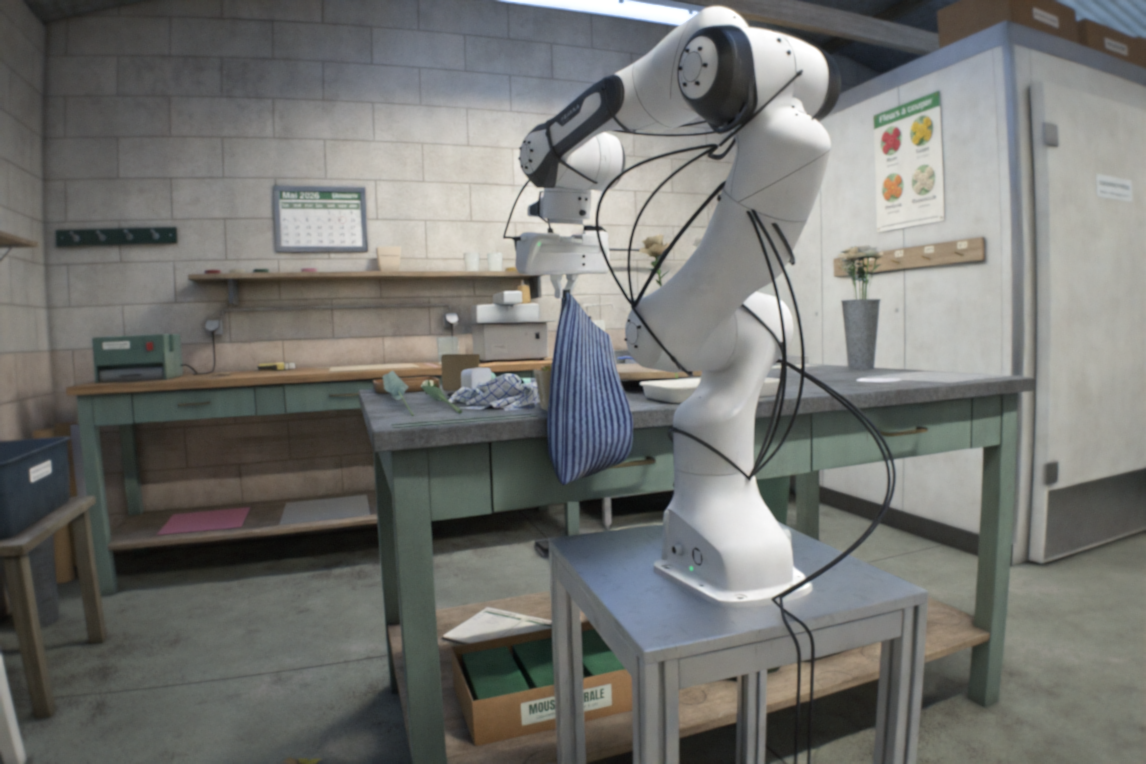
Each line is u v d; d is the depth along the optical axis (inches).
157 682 76.13
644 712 27.47
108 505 123.77
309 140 133.04
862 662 61.88
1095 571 99.41
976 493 111.47
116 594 103.96
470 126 144.22
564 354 47.06
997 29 100.19
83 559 84.72
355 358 138.89
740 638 28.53
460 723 54.59
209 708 70.91
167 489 127.57
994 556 64.98
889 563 110.59
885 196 127.05
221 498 131.27
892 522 129.88
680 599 32.27
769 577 32.10
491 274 139.88
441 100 141.71
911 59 172.96
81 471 112.76
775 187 29.18
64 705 69.27
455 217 144.32
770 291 164.38
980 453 110.43
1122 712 61.42
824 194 143.85
